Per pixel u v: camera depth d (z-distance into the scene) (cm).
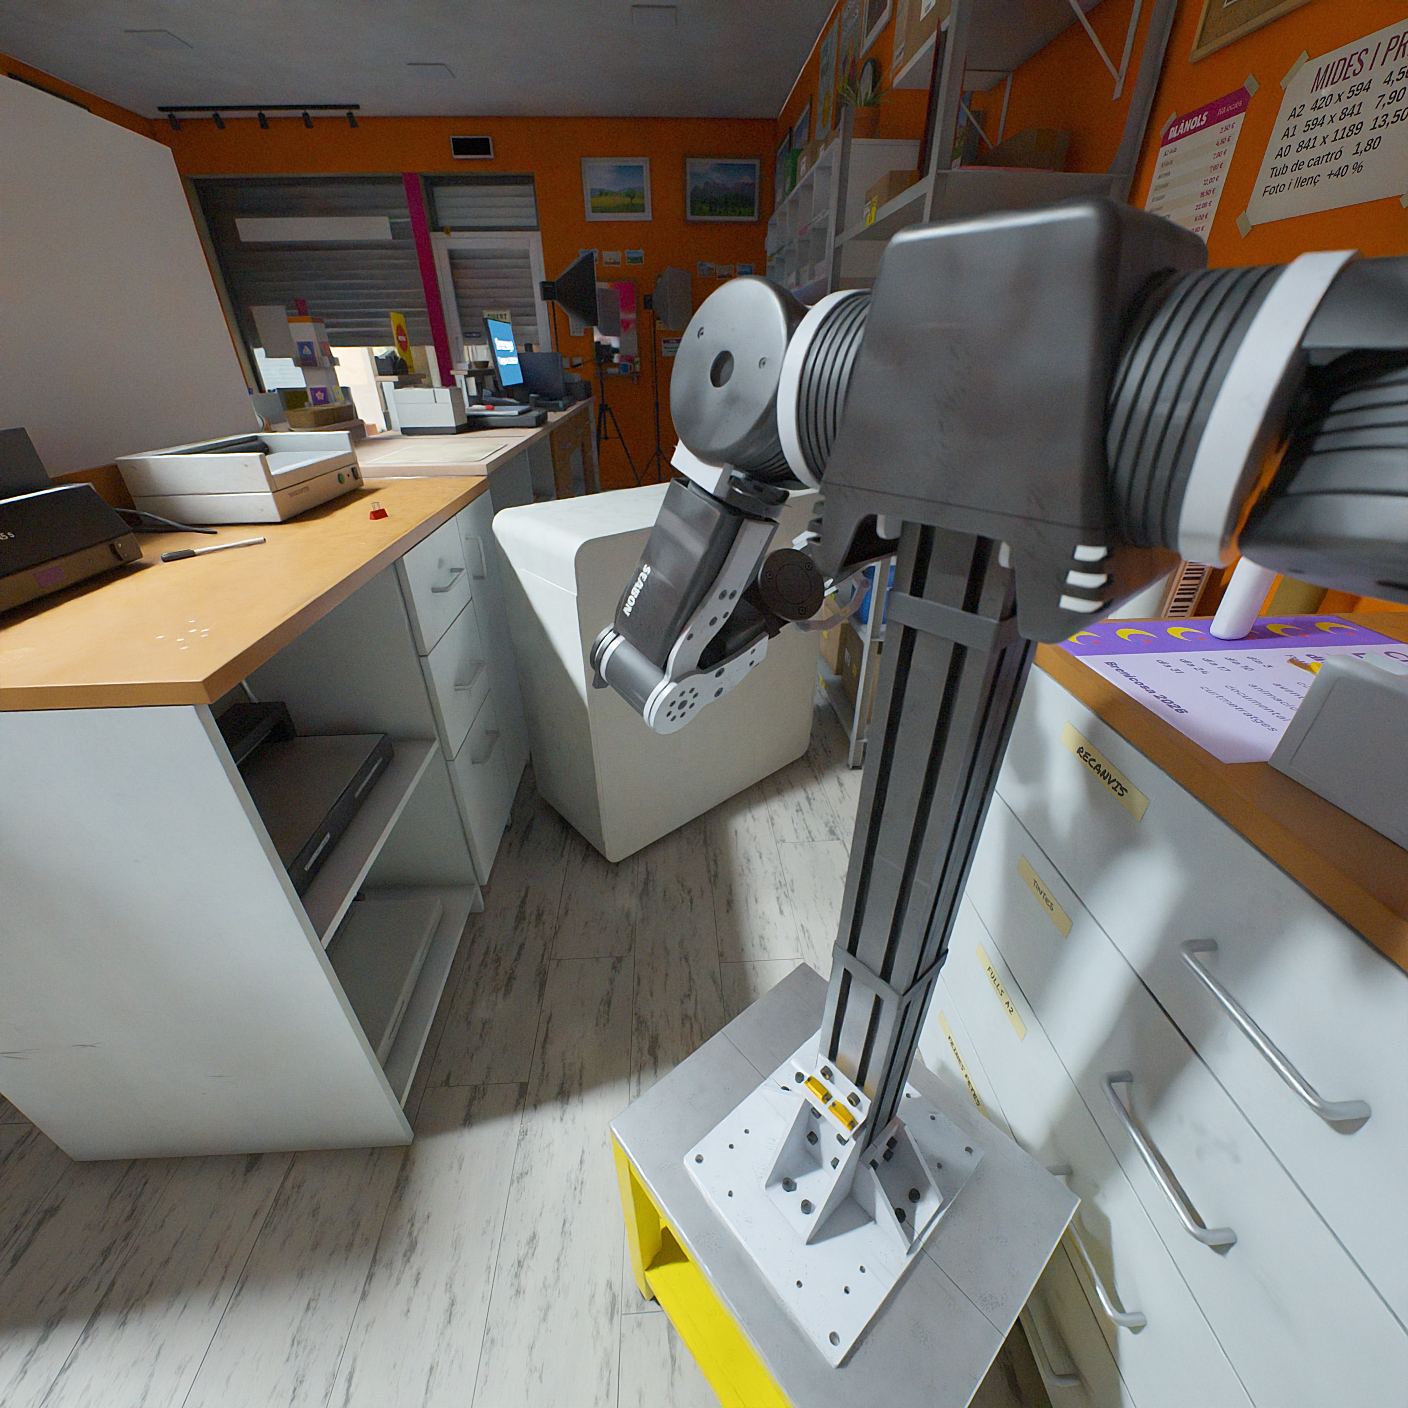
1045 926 72.1
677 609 41.5
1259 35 99.7
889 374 26.6
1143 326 20.7
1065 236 20.2
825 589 56.1
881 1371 48.9
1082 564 23.2
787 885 157.7
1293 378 19.2
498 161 493.3
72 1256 91.5
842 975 48.1
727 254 534.3
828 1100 53.1
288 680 116.3
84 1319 85.3
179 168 482.0
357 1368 81.5
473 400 323.8
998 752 36.7
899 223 174.7
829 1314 51.3
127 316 143.0
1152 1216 56.3
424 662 117.3
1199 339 19.6
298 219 515.4
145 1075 91.4
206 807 67.2
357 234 523.2
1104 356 20.8
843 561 32.1
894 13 249.8
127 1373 80.6
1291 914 42.7
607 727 142.5
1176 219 118.3
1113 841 60.4
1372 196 84.9
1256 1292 45.7
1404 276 16.7
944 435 25.6
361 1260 91.7
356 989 115.7
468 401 315.3
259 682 116.2
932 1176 60.1
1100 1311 63.7
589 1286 89.2
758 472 39.1
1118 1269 60.9
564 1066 117.6
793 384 31.0
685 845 170.9
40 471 87.0
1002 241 21.7
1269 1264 44.7
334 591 84.4
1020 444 23.5
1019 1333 84.2
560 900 153.8
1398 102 81.0
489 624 157.8
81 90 409.1
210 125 470.5
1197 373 19.5
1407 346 16.2
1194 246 23.7
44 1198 98.0
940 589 30.8
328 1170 102.2
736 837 173.6
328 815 94.9
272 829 91.8
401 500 134.3
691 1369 81.6
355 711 120.5
